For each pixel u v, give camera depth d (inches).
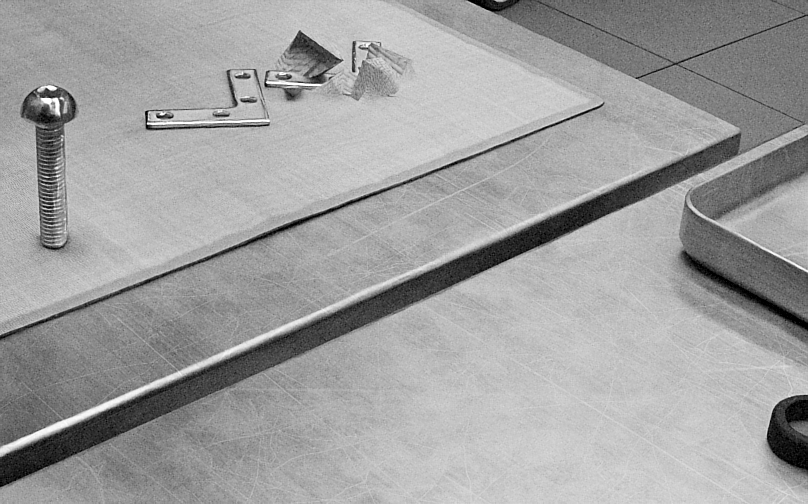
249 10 22.43
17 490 11.59
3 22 21.25
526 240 17.80
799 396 13.30
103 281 15.70
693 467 12.72
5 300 15.18
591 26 114.77
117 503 11.61
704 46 113.48
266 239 16.85
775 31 117.75
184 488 11.86
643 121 20.44
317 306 15.78
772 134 101.20
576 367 13.88
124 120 18.95
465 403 13.24
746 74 109.70
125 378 14.34
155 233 16.65
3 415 13.62
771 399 13.69
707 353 14.27
